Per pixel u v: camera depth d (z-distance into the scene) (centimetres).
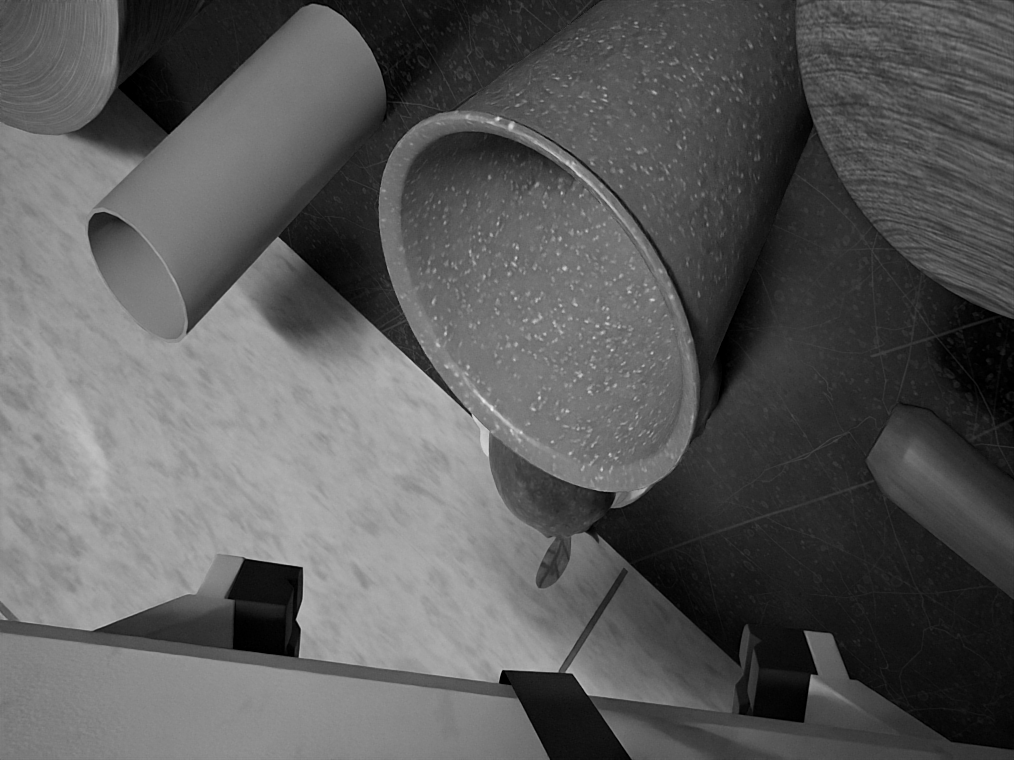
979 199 27.5
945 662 46.6
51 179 56.3
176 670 18.4
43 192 56.0
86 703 17.5
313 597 51.5
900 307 39.6
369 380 55.9
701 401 44.7
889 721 21.2
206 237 43.0
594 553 55.0
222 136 44.1
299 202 46.1
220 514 52.0
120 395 53.1
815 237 40.1
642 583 54.9
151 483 51.9
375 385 55.8
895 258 38.8
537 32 42.3
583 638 53.4
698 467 48.9
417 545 53.4
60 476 51.2
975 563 38.5
